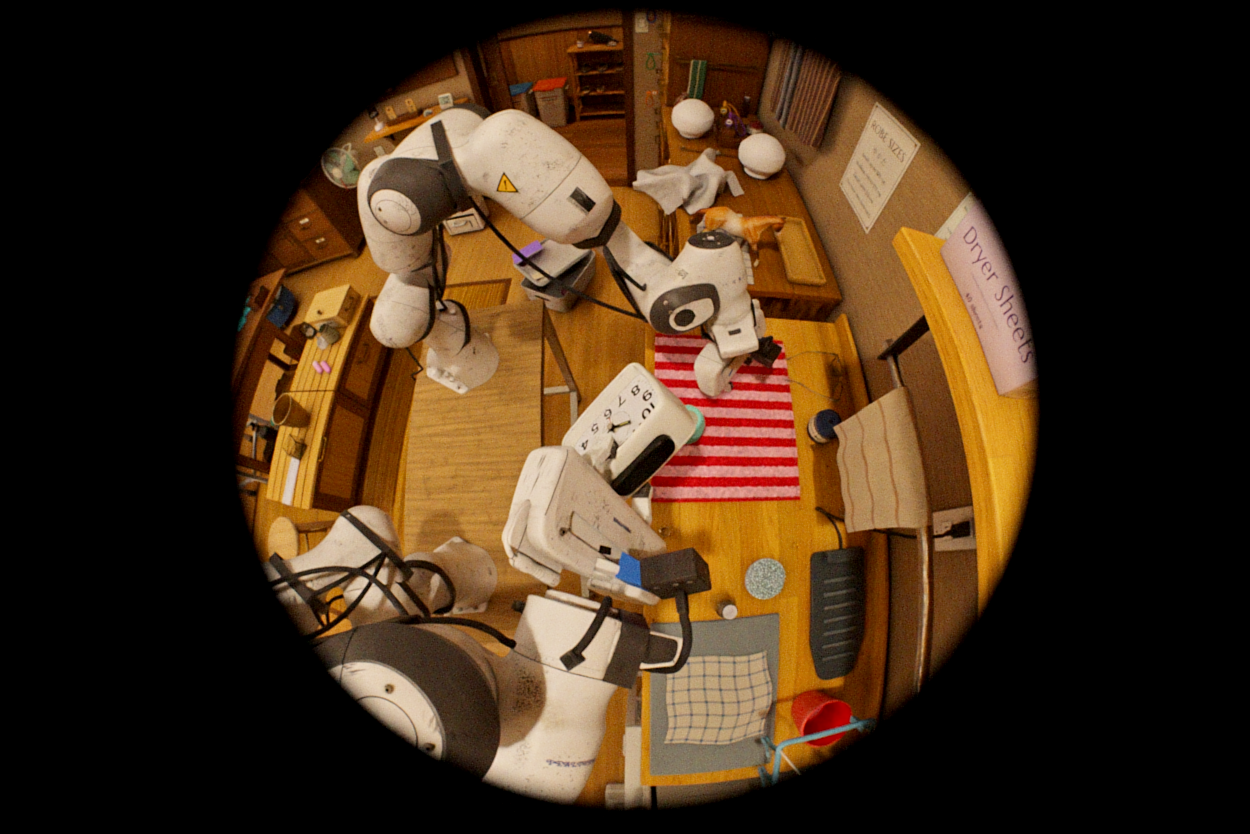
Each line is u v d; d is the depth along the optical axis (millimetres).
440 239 427
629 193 2199
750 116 1141
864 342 701
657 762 459
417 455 805
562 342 1765
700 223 853
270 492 1054
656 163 2034
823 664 518
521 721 163
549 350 1750
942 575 408
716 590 597
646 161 2020
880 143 499
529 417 837
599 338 1769
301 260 1984
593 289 1883
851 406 721
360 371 1426
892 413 314
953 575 383
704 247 458
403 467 1540
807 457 683
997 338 158
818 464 677
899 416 300
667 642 228
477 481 782
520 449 809
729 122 935
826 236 821
